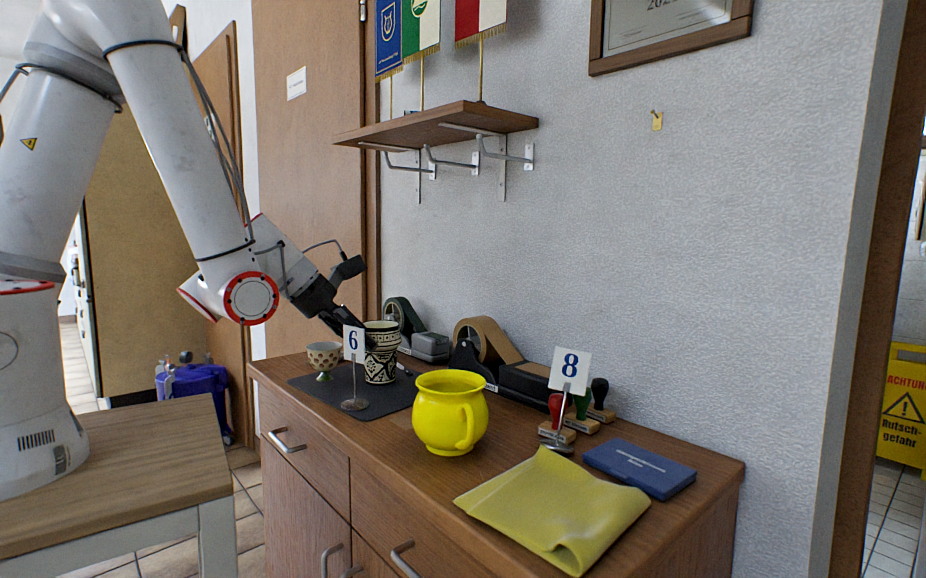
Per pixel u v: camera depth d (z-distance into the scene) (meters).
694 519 0.526
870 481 0.693
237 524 1.785
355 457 0.670
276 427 0.978
